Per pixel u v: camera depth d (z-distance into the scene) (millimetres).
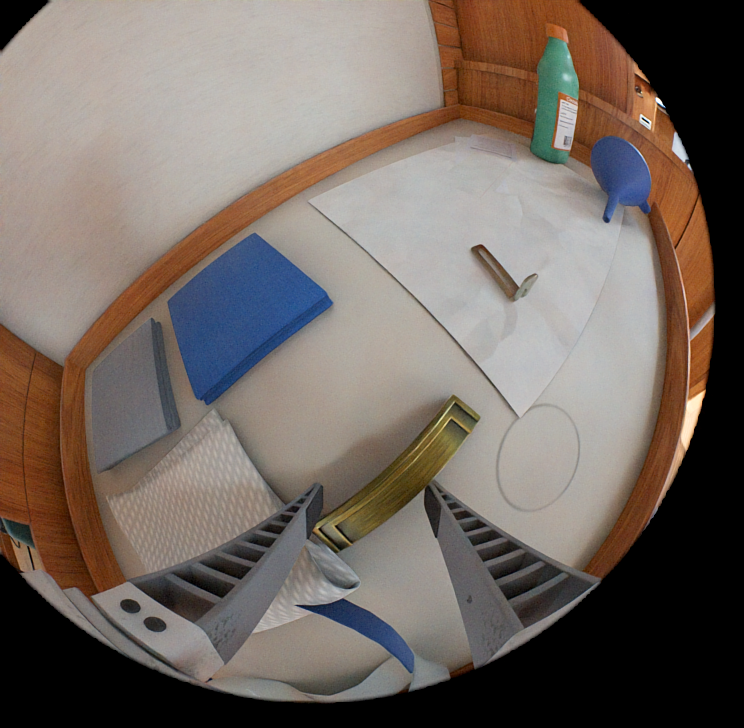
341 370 145
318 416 132
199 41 120
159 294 259
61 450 119
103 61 77
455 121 366
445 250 173
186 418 152
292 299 167
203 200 243
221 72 159
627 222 108
